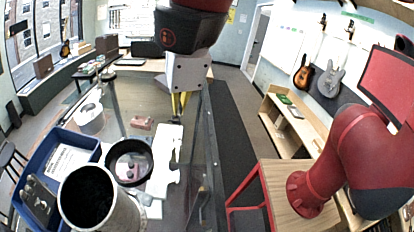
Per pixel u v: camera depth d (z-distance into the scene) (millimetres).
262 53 2850
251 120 2120
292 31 1791
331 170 271
